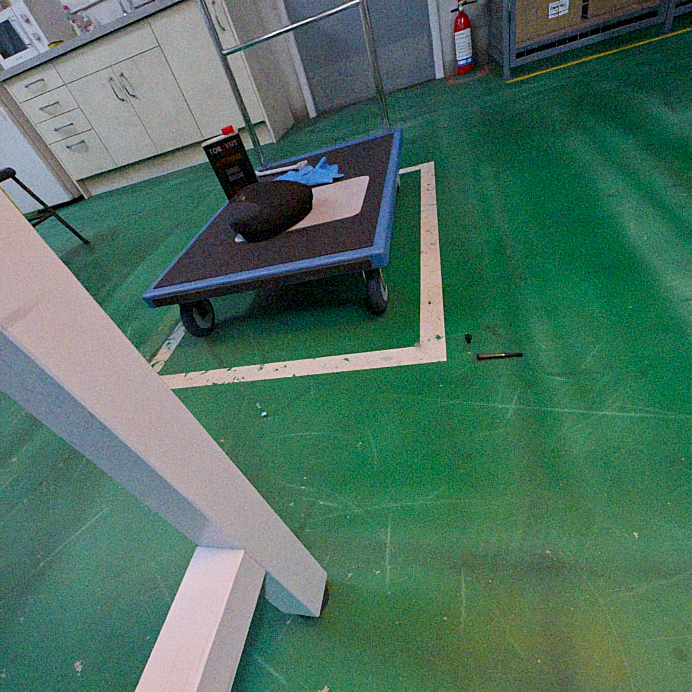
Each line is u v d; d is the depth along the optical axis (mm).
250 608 340
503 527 503
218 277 874
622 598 418
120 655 520
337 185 1094
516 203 1130
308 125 2937
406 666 427
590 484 512
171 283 918
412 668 424
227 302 1183
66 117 2882
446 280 944
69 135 2970
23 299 189
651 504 475
